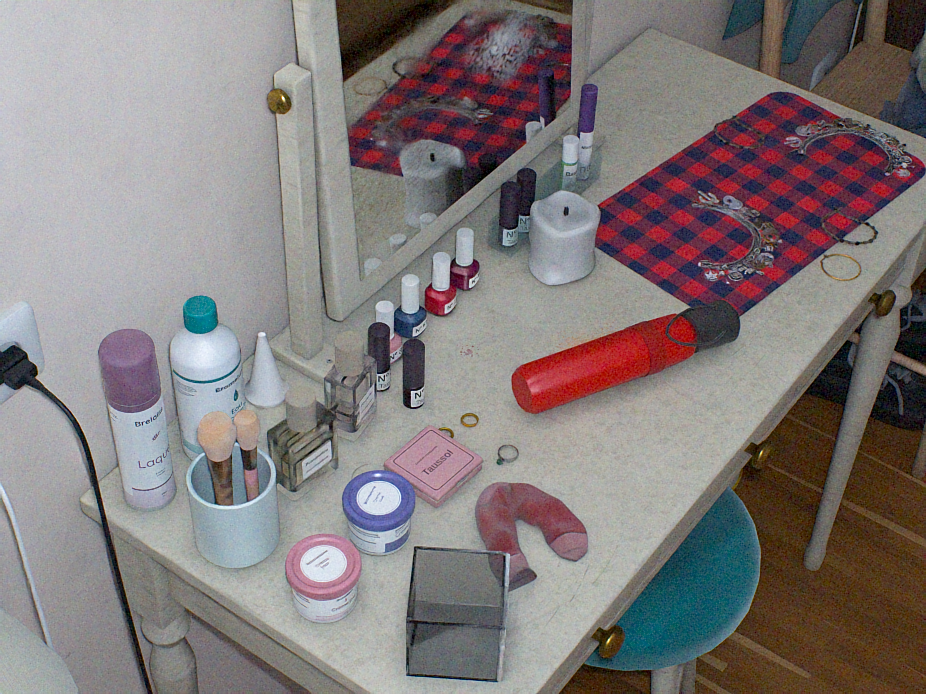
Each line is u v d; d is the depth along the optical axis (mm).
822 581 2321
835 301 1644
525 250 1690
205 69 1325
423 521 1415
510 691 1288
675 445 1490
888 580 2325
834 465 2178
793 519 2405
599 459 1475
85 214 1279
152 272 1388
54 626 1505
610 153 1819
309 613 1324
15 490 1362
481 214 1732
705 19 2190
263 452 1354
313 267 1469
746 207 1750
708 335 1550
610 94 1904
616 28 1962
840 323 1621
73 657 1557
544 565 1383
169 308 1433
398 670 1300
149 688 1501
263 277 1541
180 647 1587
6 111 1155
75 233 1279
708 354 1581
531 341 1588
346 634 1324
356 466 1460
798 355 1584
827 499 2226
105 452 1449
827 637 2248
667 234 1712
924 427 2411
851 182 1788
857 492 2448
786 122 1869
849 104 2406
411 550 1391
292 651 1334
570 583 1369
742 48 2361
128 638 1629
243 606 1344
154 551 1389
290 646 1329
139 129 1288
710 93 1912
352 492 1376
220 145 1389
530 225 1643
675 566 1765
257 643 1446
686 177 1786
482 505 1413
